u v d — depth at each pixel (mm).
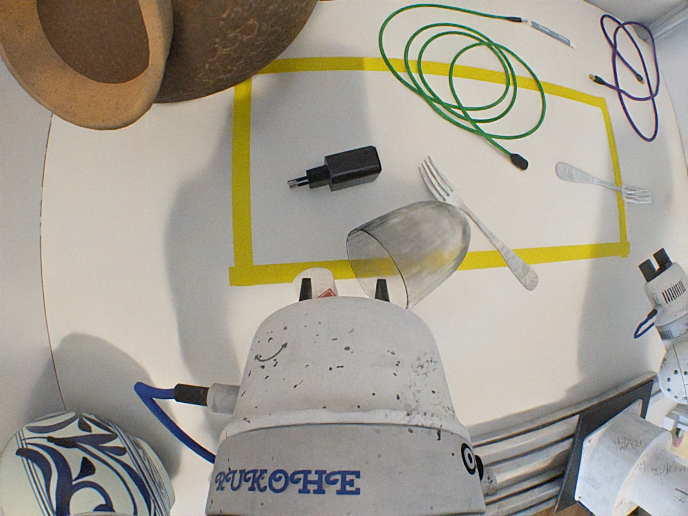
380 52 296
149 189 282
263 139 290
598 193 321
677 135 342
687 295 211
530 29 313
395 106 300
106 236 278
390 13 299
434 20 303
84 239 276
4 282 208
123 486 172
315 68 293
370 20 297
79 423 193
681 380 178
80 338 276
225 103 287
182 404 286
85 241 276
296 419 59
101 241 278
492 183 308
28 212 248
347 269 297
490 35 308
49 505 115
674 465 164
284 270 293
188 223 286
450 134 304
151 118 281
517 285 311
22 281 237
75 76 144
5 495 100
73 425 186
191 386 97
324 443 53
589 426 275
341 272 297
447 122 304
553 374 317
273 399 76
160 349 284
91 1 102
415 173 301
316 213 295
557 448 277
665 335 229
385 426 56
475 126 297
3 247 209
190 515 286
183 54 146
